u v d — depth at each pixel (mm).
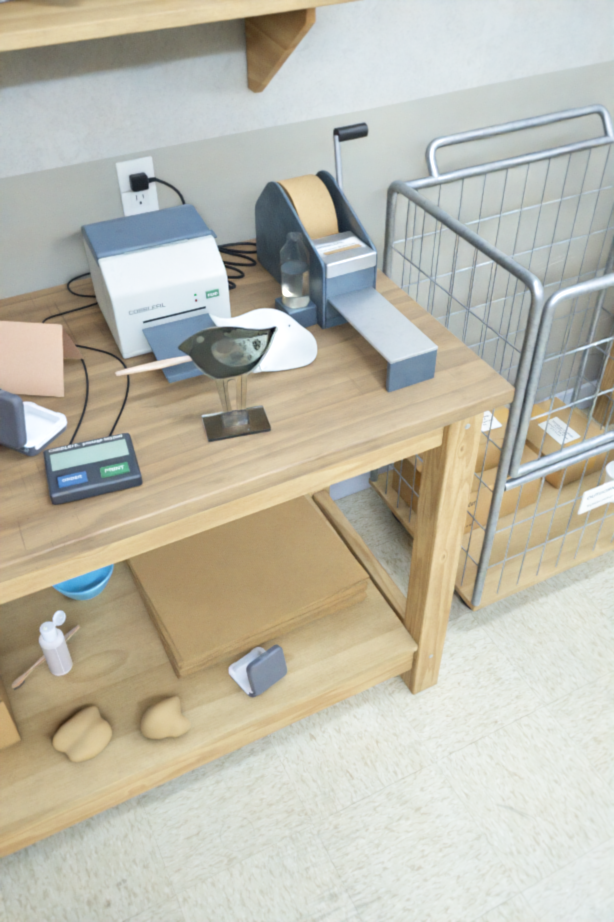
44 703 1720
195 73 1516
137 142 1543
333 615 1883
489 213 2052
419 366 1352
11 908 1611
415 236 1853
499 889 1631
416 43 1683
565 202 2150
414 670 1893
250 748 1857
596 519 2190
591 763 1826
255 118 1621
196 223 1435
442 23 1683
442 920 1590
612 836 1706
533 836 1707
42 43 1111
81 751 1604
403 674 1964
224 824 1730
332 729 1890
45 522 1144
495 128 1815
